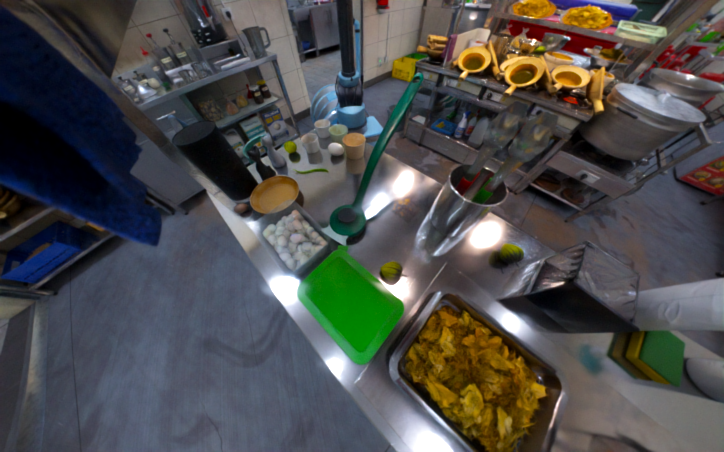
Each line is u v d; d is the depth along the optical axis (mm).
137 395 875
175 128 550
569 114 980
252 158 471
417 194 498
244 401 875
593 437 221
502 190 337
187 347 1013
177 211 1599
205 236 1438
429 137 1821
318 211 480
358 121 999
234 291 1191
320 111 1220
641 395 243
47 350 979
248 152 454
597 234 1300
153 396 876
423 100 1597
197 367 957
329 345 317
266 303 1144
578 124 997
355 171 558
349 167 569
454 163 1789
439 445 235
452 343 284
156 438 778
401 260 398
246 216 481
